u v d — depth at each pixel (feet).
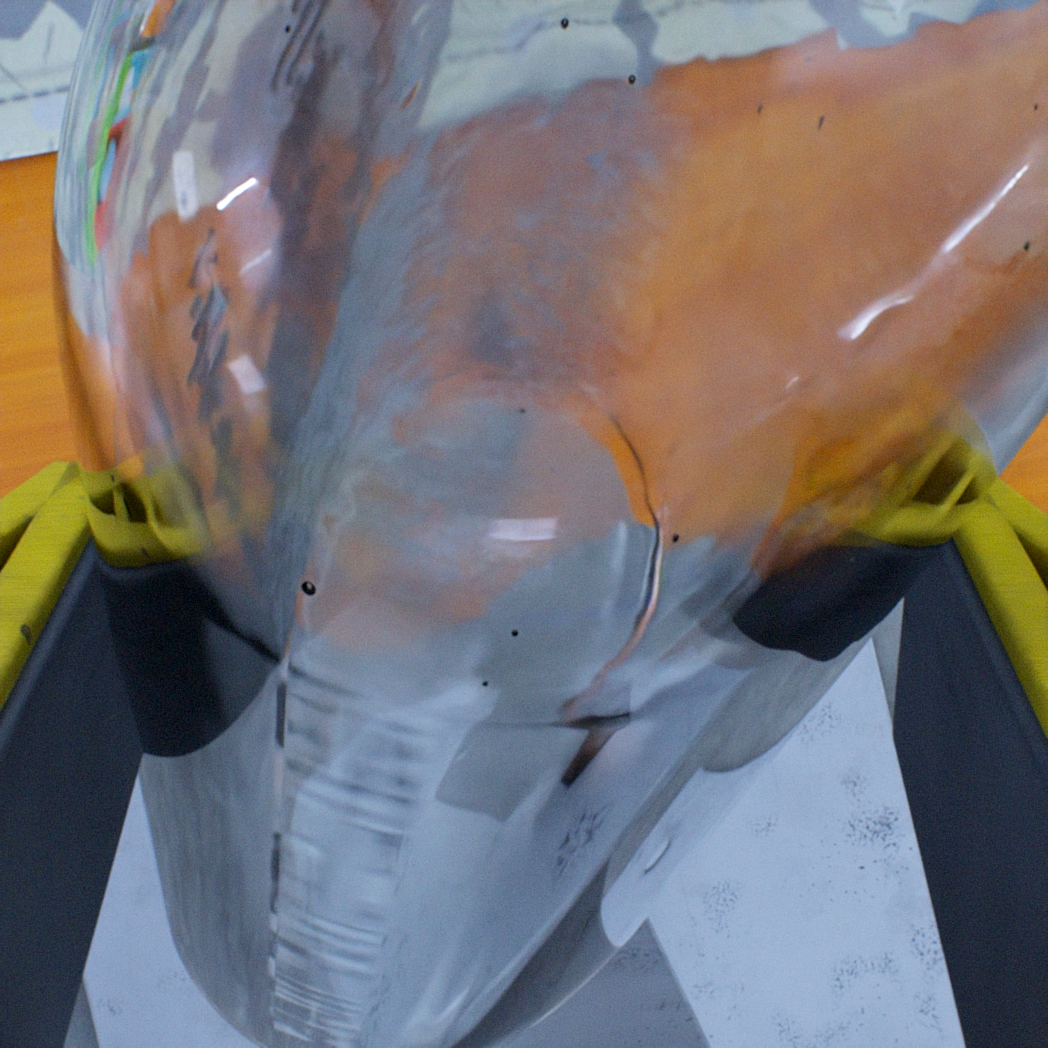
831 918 3.490
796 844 3.487
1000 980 0.359
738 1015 3.485
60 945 0.379
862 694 3.488
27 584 0.386
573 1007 2.177
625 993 2.185
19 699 0.352
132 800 3.447
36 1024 0.361
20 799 0.346
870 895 3.492
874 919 3.492
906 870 3.494
